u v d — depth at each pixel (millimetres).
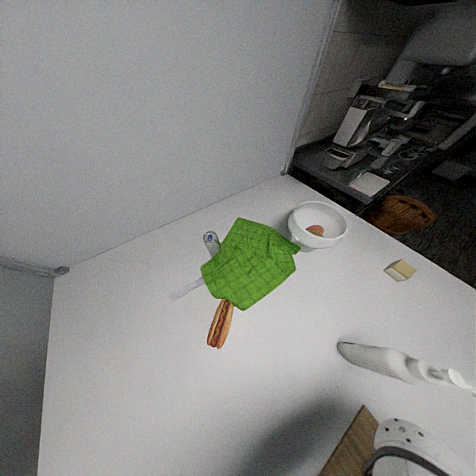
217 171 637
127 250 602
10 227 377
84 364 384
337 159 834
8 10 205
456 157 2089
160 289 503
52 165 343
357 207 832
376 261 557
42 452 297
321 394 346
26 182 338
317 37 474
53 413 331
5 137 279
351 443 295
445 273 524
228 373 371
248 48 395
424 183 2274
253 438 308
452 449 292
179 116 418
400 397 340
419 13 766
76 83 283
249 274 531
